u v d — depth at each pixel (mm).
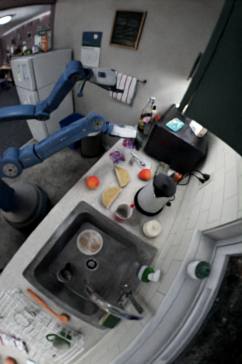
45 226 558
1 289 297
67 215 614
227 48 122
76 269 611
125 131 605
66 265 552
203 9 282
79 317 341
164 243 623
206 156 806
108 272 637
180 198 791
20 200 1136
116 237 708
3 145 1752
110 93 1217
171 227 678
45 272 523
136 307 273
